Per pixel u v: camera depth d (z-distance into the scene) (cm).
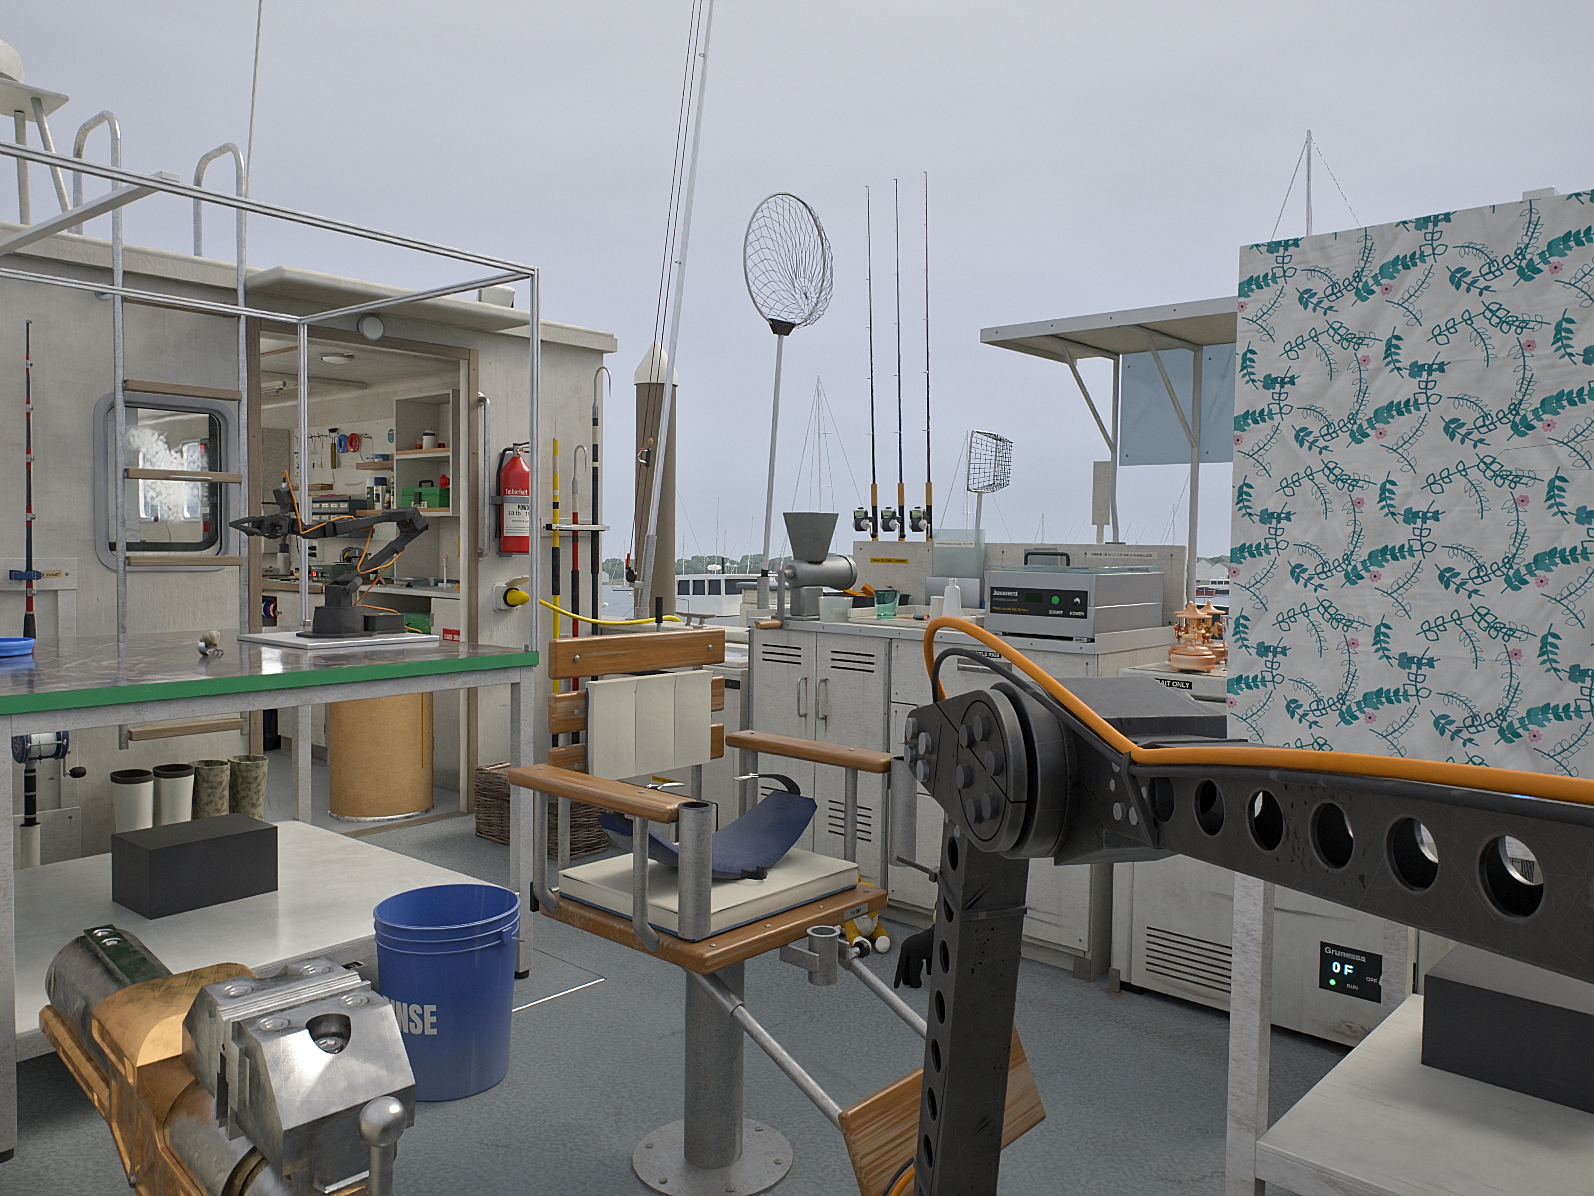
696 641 236.4
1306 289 170.8
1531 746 151.9
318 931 270.3
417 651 297.9
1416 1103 193.8
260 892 297.1
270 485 715.5
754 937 191.7
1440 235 157.9
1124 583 316.7
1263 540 176.0
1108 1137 227.2
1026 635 326.8
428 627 549.4
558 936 336.6
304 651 294.0
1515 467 153.0
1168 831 35.7
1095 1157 219.7
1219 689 281.2
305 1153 139.8
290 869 319.7
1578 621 148.4
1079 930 307.8
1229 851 32.5
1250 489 176.6
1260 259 174.6
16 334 356.9
